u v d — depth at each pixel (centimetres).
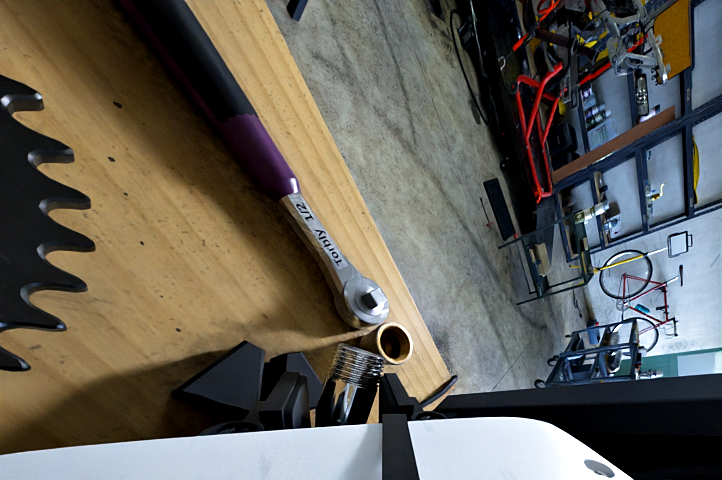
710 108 249.9
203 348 17.2
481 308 198.9
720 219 328.1
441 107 175.2
